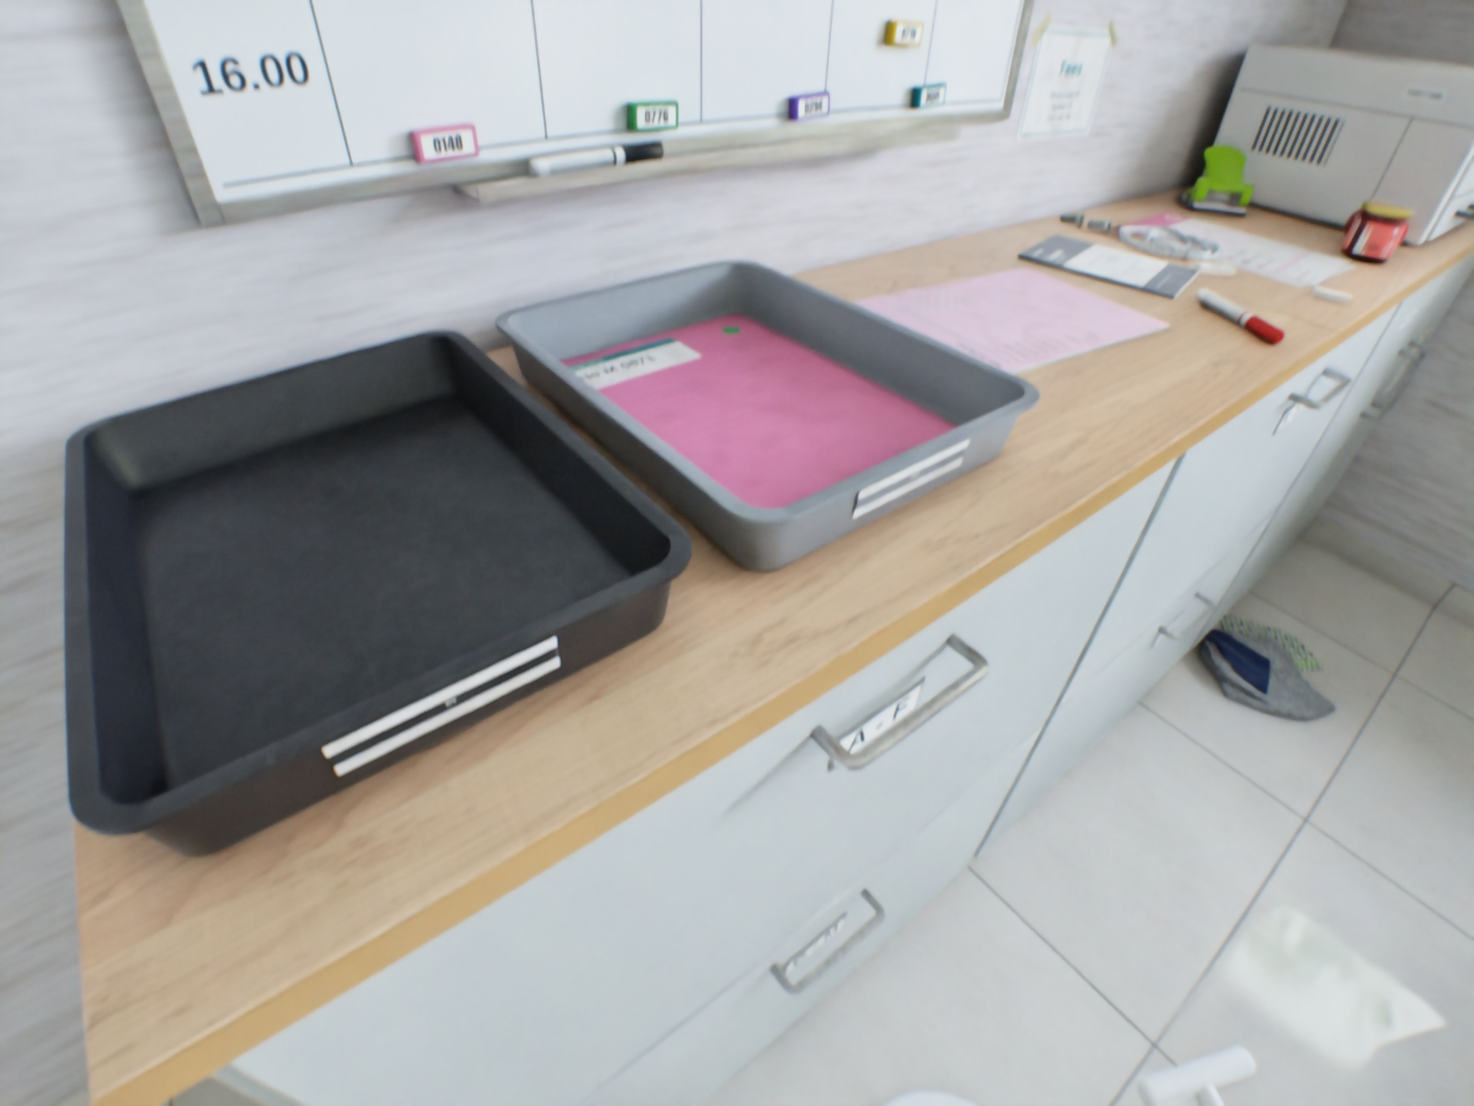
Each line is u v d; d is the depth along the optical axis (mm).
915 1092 951
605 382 604
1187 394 642
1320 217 1197
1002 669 624
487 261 643
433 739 329
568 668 361
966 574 440
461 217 608
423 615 399
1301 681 1513
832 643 393
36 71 398
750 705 359
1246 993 1043
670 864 411
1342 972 1062
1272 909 1145
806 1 676
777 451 524
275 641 380
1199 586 1122
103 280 474
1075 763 1293
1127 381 658
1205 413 614
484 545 447
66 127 420
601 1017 482
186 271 503
